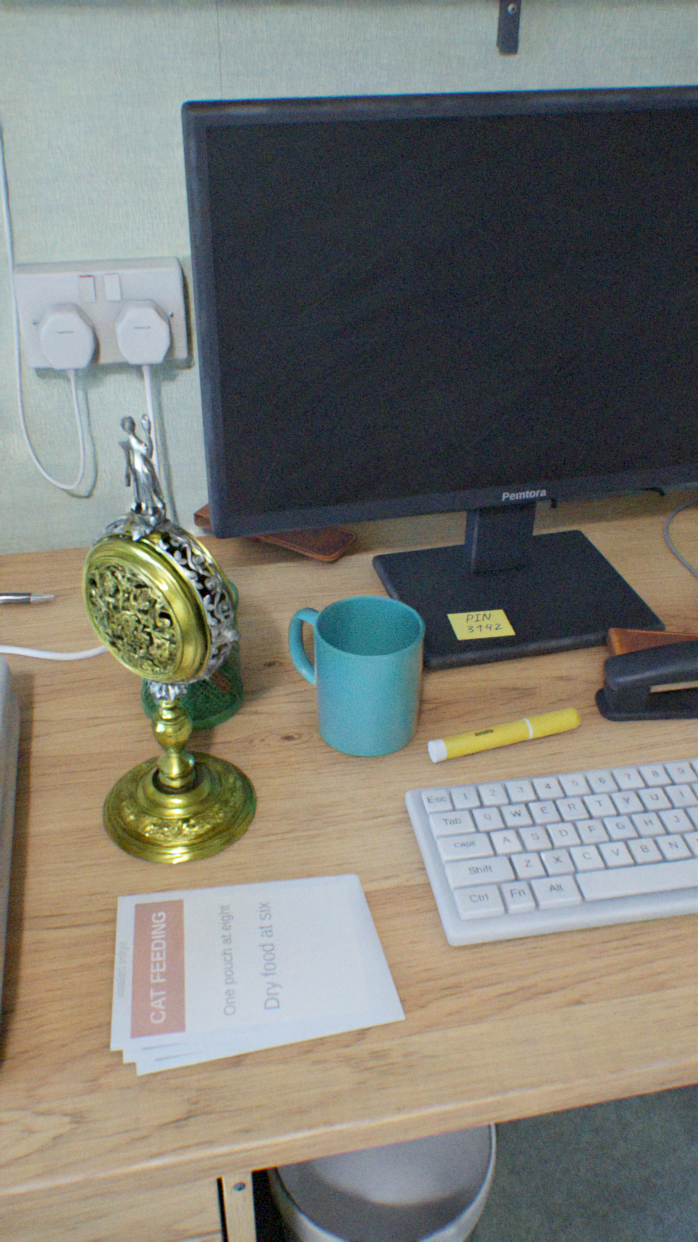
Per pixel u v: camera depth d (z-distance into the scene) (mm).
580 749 822
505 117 751
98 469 1085
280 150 724
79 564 1039
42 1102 579
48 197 936
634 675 829
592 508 1144
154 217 963
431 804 742
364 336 813
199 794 740
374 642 842
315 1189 1234
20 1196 542
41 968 651
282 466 855
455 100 739
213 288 764
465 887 685
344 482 877
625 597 974
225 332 783
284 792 780
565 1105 603
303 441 847
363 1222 1232
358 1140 579
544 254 814
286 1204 1001
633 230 822
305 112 716
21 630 946
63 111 902
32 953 660
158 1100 581
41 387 1027
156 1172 556
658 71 983
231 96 922
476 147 757
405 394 848
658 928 681
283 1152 570
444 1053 606
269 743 824
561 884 683
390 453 874
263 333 791
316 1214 1234
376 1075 594
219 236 745
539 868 694
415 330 821
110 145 923
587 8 941
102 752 814
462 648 906
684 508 1146
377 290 795
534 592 980
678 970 654
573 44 955
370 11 908
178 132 929
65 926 677
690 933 678
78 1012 625
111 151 926
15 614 966
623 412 910
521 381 868
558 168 780
